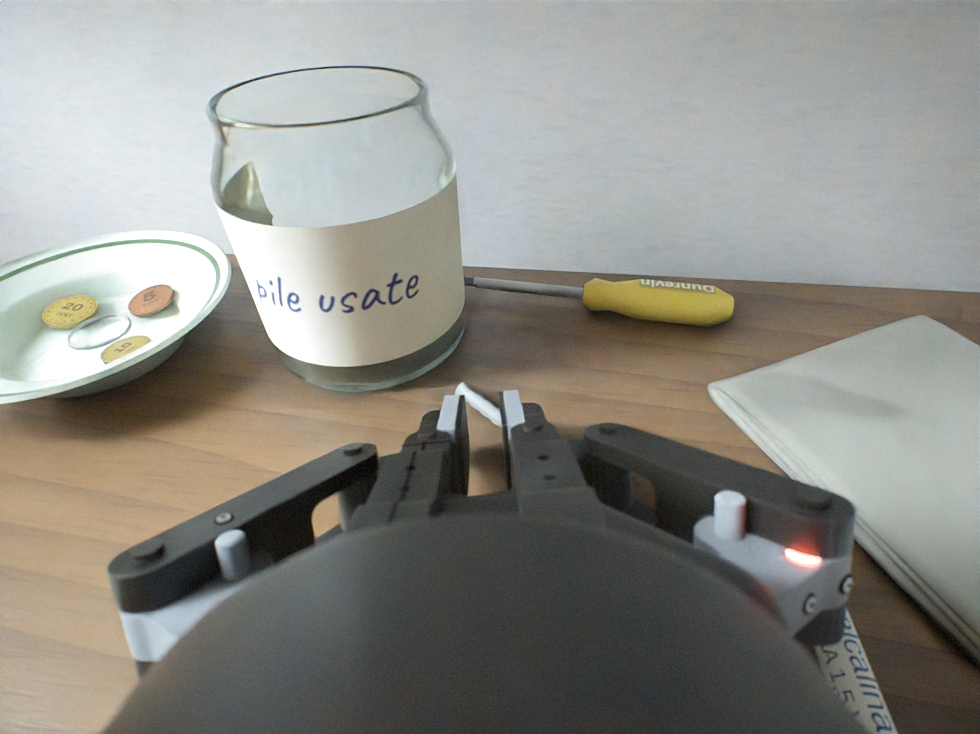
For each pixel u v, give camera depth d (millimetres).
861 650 125
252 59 237
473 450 186
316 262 166
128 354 205
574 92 227
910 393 192
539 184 257
